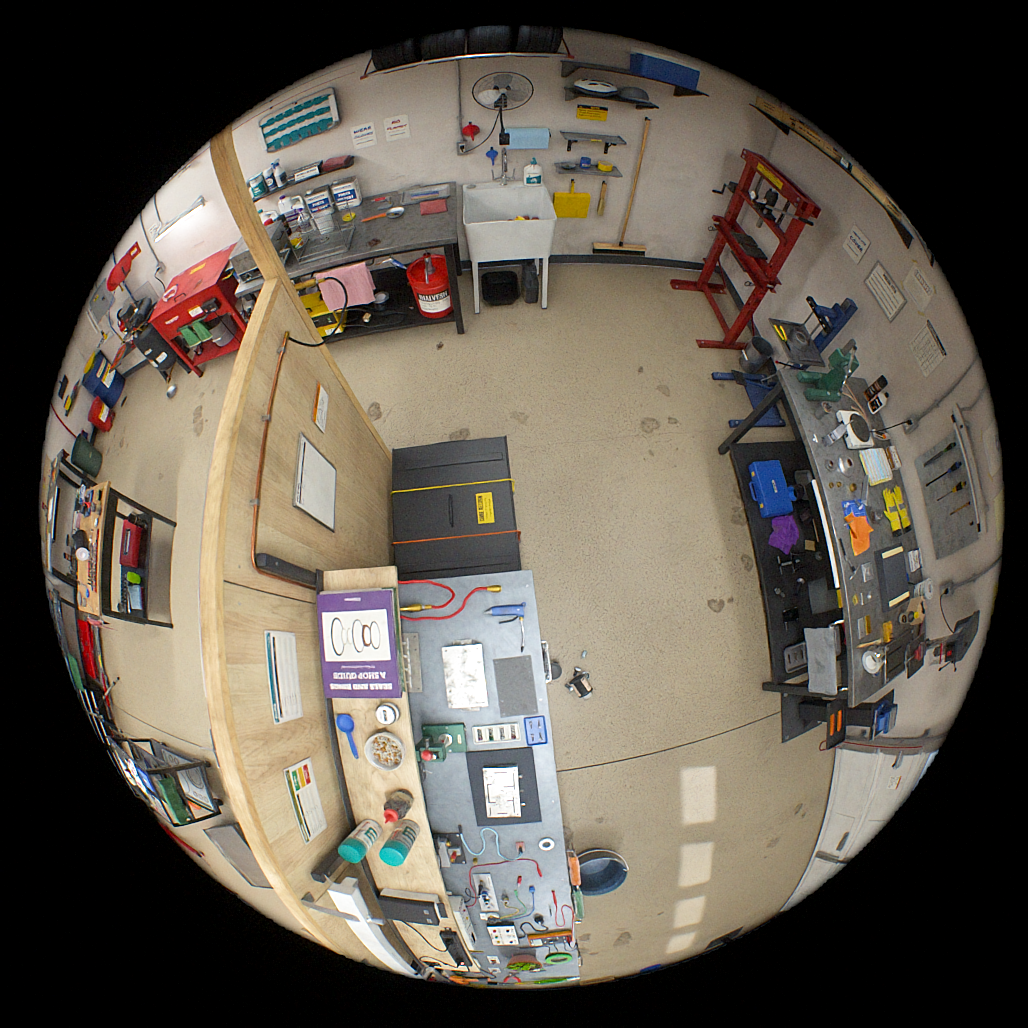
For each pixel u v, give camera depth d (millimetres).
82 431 2214
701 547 2327
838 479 1506
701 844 1729
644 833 1787
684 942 1298
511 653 1291
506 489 2021
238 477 756
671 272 3062
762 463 2227
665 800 1858
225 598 657
